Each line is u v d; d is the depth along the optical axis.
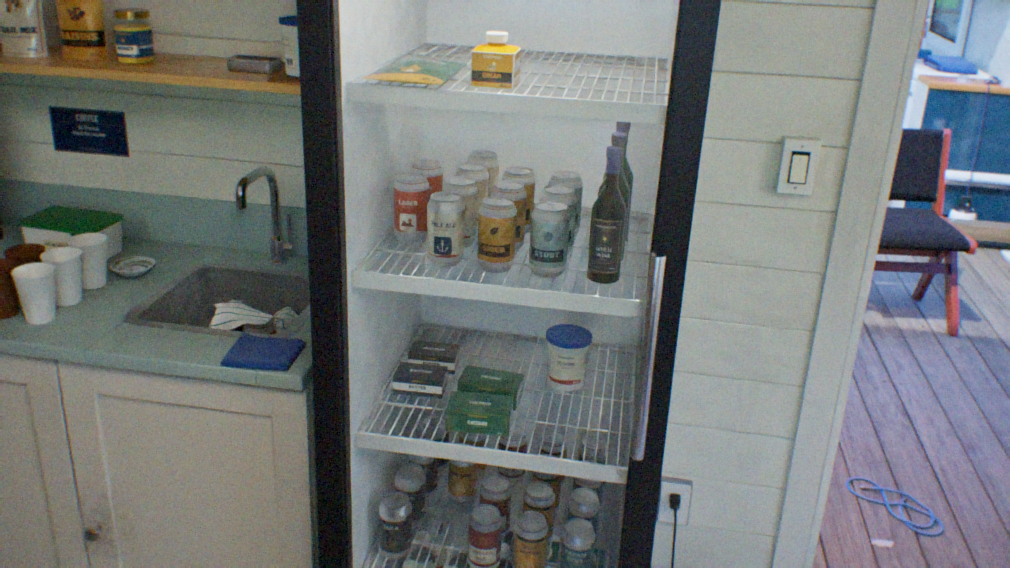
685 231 1.322
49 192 2.234
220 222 2.179
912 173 4.111
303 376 1.632
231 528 1.818
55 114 2.167
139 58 1.908
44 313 1.779
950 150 5.246
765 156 1.906
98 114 2.147
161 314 1.934
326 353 1.508
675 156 1.285
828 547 2.634
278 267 2.101
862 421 3.296
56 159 2.213
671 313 1.372
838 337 2.006
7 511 1.916
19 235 2.231
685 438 2.178
